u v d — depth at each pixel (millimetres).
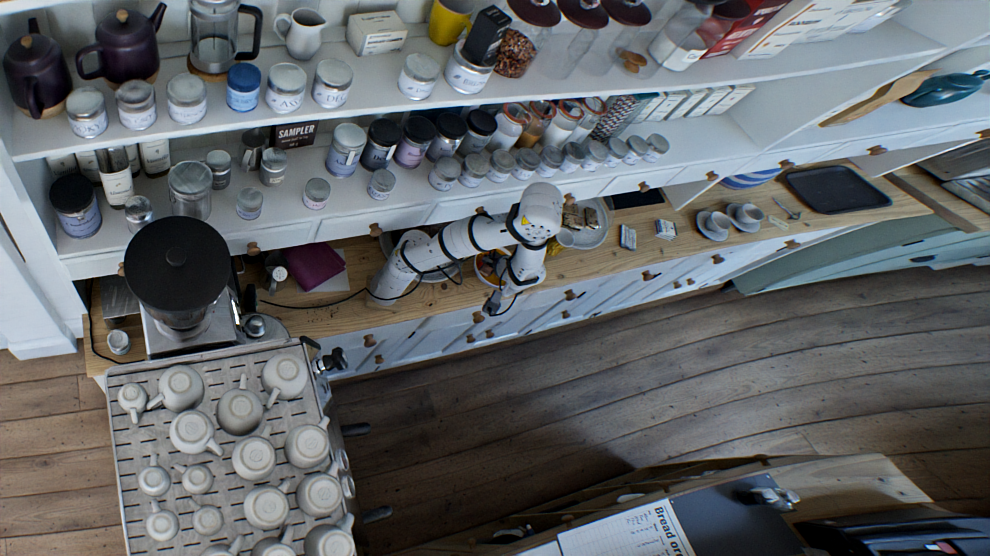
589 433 2325
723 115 1602
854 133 1566
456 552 1653
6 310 2048
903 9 1182
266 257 1670
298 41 1059
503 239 1122
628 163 1475
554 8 977
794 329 2572
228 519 967
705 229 1829
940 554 1211
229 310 1349
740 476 1386
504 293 1464
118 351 1576
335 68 1008
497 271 1474
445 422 2378
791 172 1962
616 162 1445
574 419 2362
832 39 1213
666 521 1327
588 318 2510
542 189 1034
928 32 1215
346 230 1458
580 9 977
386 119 1364
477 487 2231
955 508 2175
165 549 939
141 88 978
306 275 1702
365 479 2265
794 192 1934
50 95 974
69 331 2428
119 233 1348
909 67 1241
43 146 1000
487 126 1364
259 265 1755
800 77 1410
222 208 1384
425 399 2432
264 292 1711
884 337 2558
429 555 1756
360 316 1674
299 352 1124
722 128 1572
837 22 1162
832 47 1208
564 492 2199
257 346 1112
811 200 1907
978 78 1545
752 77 1153
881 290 2694
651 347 2528
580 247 1774
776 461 1530
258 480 969
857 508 1353
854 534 1238
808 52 1199
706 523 1323
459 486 2236
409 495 2226
